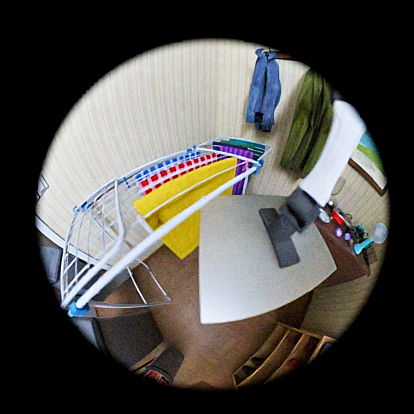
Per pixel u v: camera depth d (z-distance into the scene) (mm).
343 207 318
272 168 629
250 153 461
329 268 147
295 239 230
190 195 337
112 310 411
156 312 552
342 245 199
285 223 189
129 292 622
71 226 145
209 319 121
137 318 352
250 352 291
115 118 182
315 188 116
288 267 180
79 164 155
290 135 318
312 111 143
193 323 528
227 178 471
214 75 275
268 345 295
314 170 109
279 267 184
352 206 251
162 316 536
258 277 175
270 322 483
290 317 463
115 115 171
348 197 263
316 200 131
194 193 348
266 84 186
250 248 222
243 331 464
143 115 276
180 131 502
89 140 143
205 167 330
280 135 432
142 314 427
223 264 198
